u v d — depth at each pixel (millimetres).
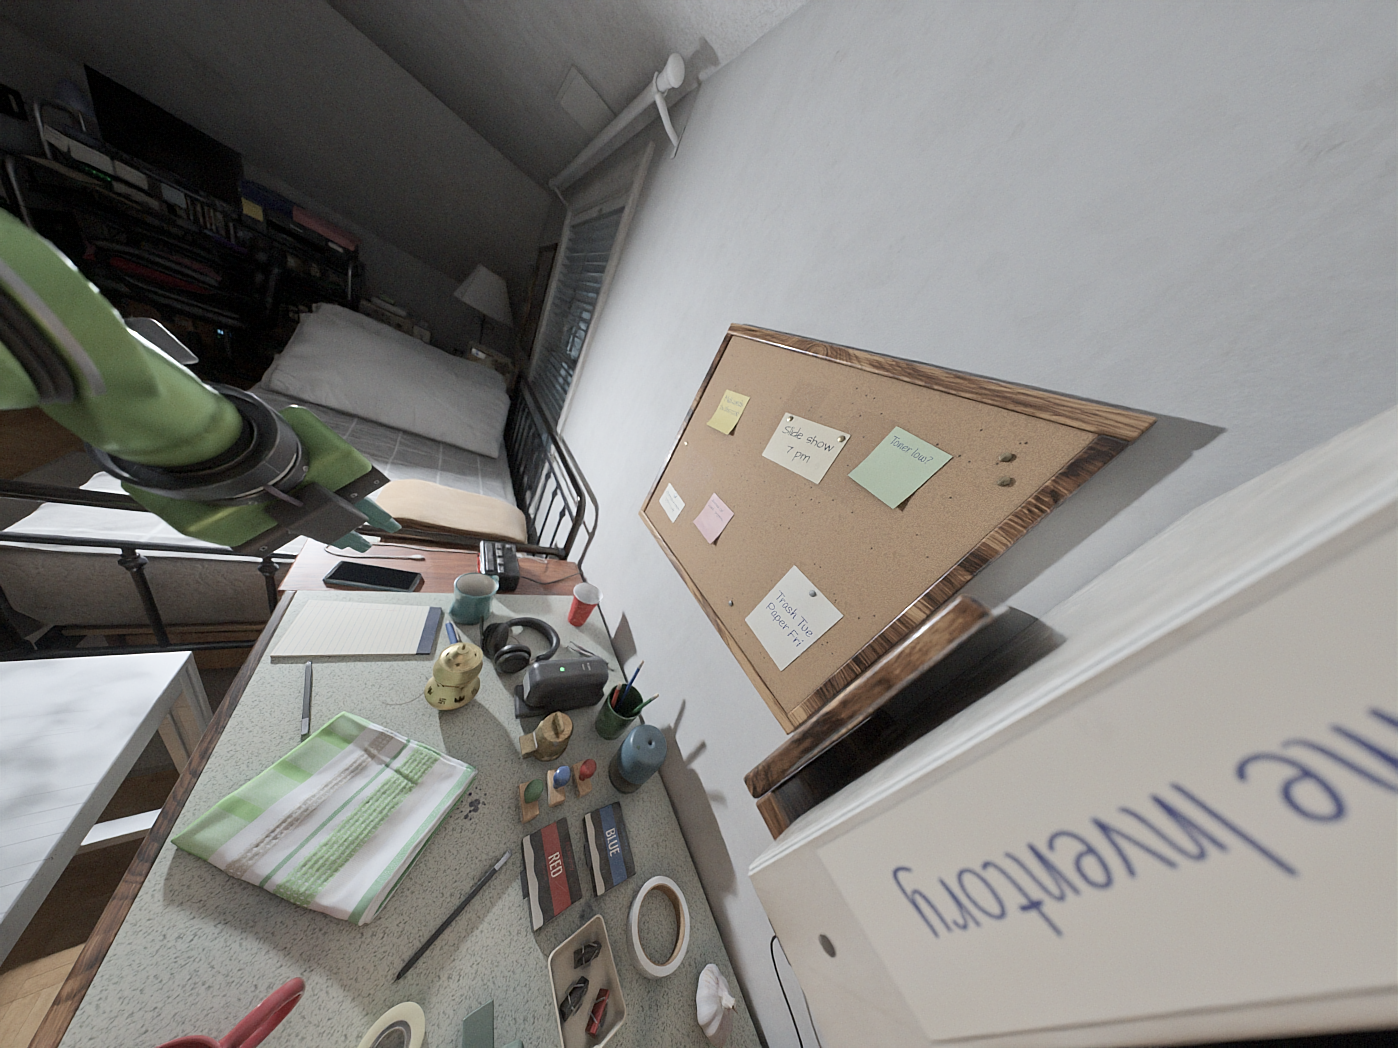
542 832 464
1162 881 73
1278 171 219
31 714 395
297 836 359
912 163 407
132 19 1677
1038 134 317
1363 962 57
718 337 671
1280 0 226
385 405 1439
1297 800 63
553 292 1947
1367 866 58
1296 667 64
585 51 967
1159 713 75
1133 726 78
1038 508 276
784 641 455
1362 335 193
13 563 583
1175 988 70
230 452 165
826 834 129
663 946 444
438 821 416
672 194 903
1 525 979
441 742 504
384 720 491
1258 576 68
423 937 356
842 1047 118
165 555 683
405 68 1762
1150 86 266
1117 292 268
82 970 264
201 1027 269
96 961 270
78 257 1888
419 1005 324
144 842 321
